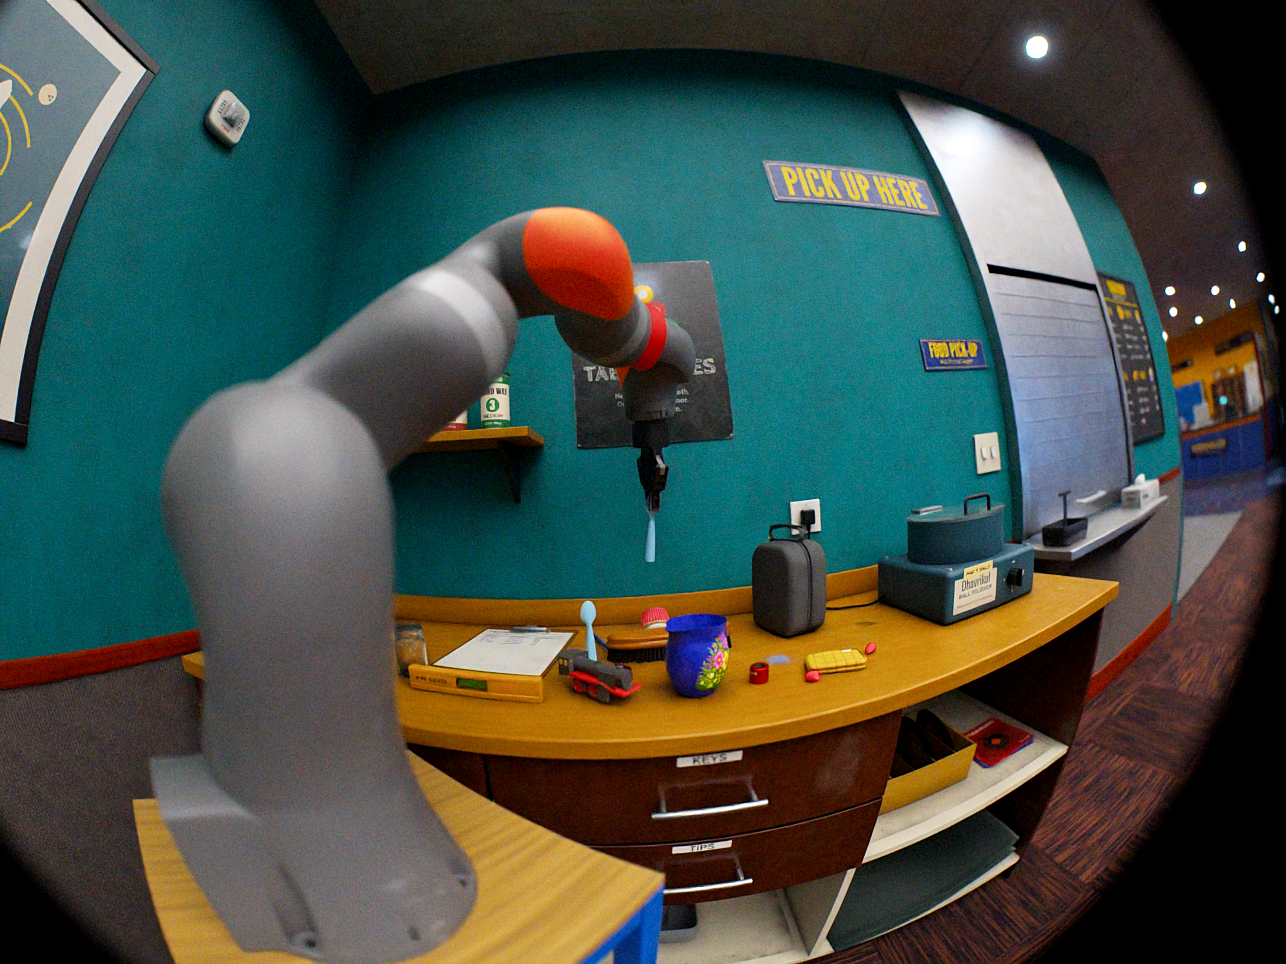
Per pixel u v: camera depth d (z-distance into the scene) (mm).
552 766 504
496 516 1162
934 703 860
